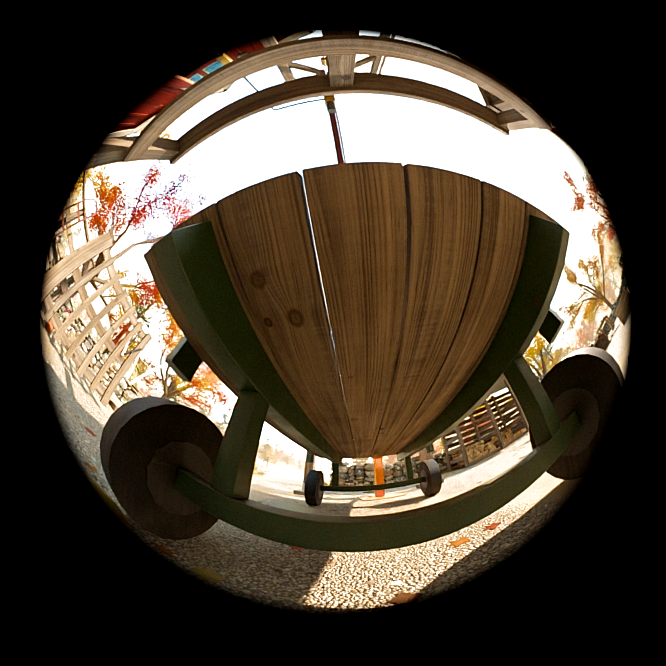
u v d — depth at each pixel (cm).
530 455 9.5
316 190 19.4
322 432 81.2
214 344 25.1
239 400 32.2
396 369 43.2
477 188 15.5
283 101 22.9
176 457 16.9
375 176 17.7
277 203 20.4
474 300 29.1
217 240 23.2
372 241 24.0
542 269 15.5
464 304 29.9
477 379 43.1
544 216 12.2
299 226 22.8
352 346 37.9
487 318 31.8
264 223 22.2
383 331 35.0
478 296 28.4
